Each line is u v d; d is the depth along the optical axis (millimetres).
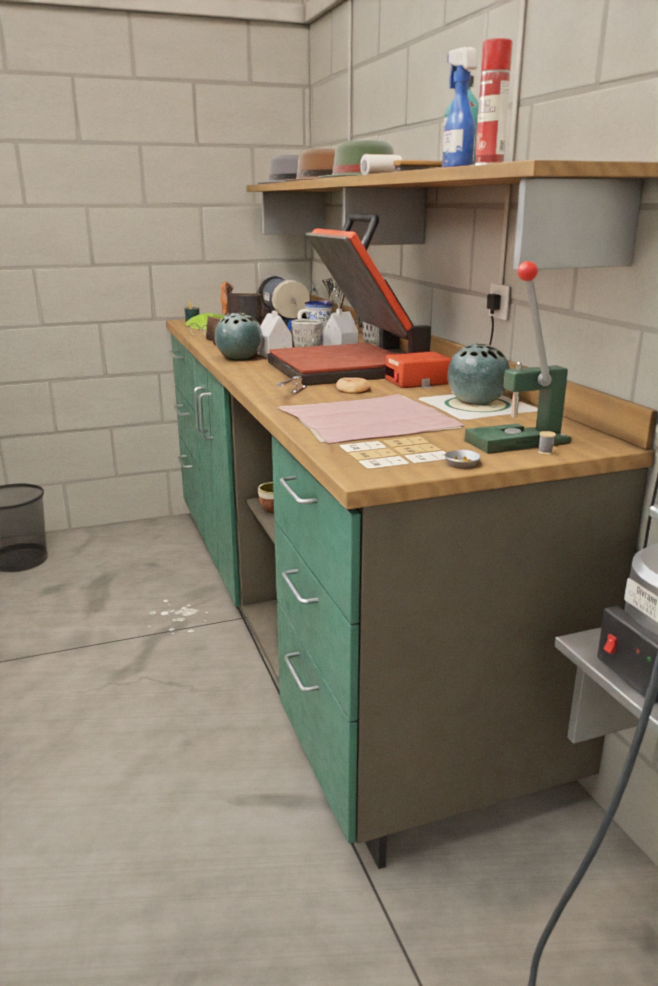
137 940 1471
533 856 1656
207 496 2759
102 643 2464
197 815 1770
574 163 1269
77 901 1553
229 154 3018
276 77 2979
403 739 1520
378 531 1328
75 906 1542
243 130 3004
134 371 3182
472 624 1477
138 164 2920
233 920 1511
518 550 1452
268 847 1682
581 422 1648
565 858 1651
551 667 1593
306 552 1600
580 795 1826
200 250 3107
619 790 1071
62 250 2932
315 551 1536
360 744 1485
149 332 3149
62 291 2982
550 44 1623
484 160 1441
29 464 3167
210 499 2703
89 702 2173
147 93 2848
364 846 1684
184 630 2537
